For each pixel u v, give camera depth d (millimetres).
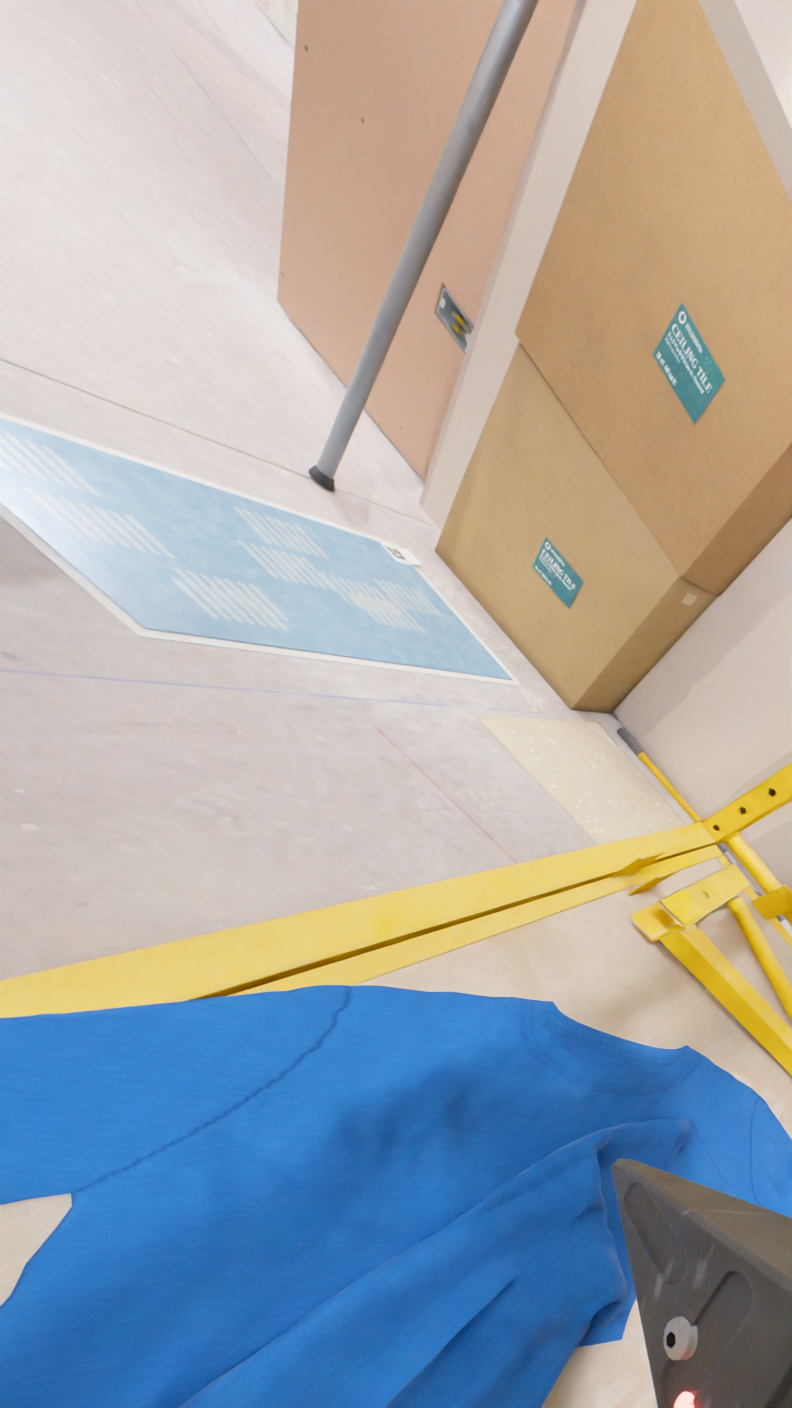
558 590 1296
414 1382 219
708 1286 64
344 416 1056
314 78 971
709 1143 414
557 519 1186
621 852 469
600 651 1368
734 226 801
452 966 313
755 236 800
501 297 1012
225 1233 203
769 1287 57
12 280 844
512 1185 283
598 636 1342
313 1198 226
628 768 1642
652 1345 65
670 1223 75
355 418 1063
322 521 1120
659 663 1511
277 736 894
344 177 1049
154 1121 200
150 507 871
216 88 1364
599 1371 292
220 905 752
